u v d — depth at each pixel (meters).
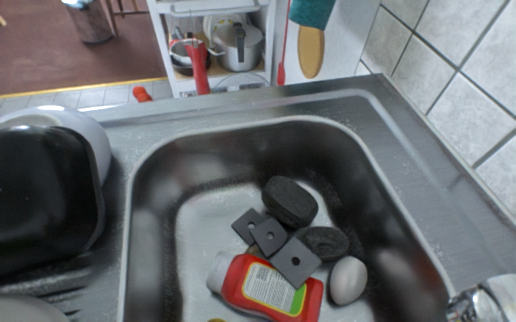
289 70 0.948
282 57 0.983
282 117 0.397
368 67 0.502
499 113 0.289
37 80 1.904
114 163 0.340
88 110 0.389
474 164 0.327
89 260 0.265
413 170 0.340
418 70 0.387
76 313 0.236
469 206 0.300
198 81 0.986
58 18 2.487
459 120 0.336
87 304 0.241
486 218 0.291
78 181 0.254
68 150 0.253
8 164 0.220
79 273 0.256
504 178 0.295
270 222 0.436
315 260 0.352
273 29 0.984
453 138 0.349
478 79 0.305
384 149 0.361
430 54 0.363
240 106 0.404
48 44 2.204
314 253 0.371
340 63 0.597
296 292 0.335
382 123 0.393
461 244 0.281
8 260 0.221
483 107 0.304
